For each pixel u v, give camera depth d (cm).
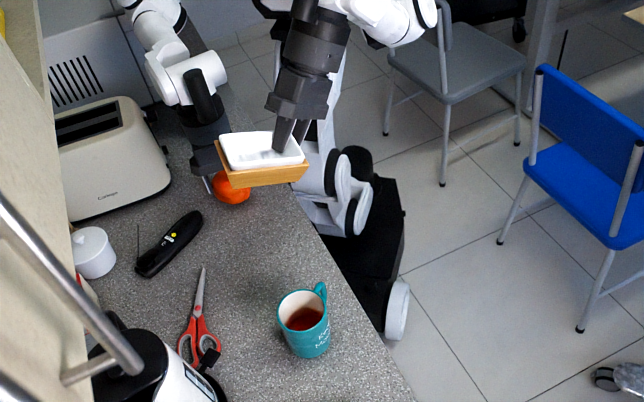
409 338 183.3
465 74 206.0
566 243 201.9
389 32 88.9
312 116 81.3
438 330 184.0
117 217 117.5
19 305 30.7
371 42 97.3
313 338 84.1
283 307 87.2
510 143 242.5
